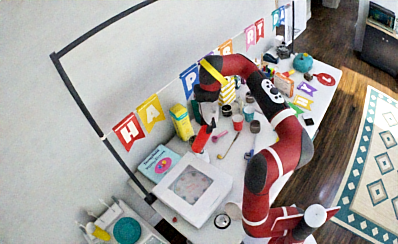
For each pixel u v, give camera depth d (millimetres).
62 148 914
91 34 582
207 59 766
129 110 1147
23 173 771
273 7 1785
